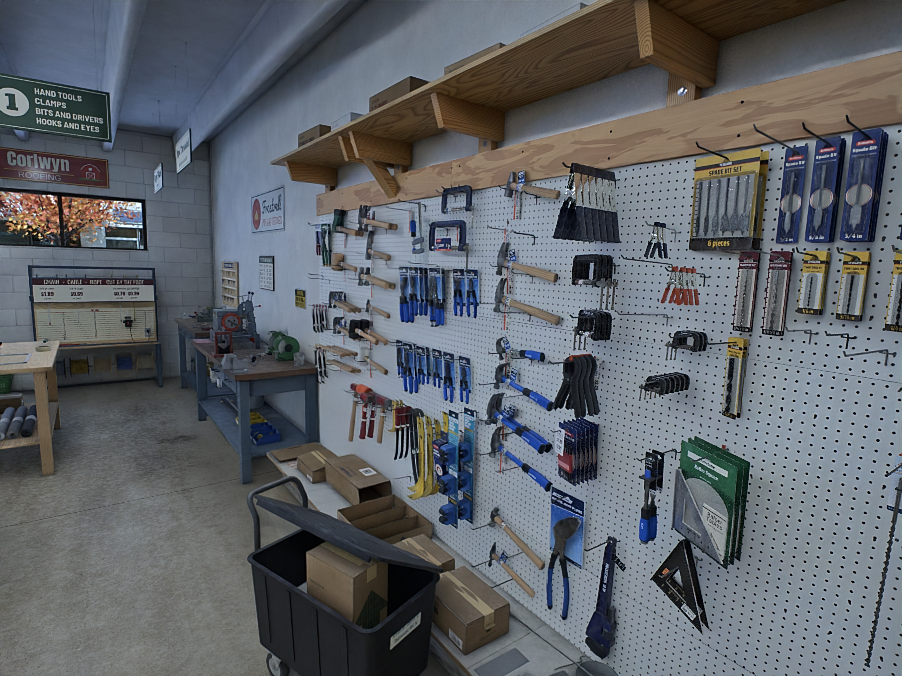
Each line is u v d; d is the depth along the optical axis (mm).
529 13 1964
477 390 2292
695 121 1393
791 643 1286
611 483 1721
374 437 3169
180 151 4098
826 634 1221
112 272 6434
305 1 2691
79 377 6374
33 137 5783
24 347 4355
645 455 1452
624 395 1659
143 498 3480
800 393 1241
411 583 1928
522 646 1885
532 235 1932
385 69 2892
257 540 1979
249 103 5099
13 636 2168
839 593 1194
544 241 1907
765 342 1300
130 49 3111
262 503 1874
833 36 1179
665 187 1499
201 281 7074
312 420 4026
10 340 5914
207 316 6353
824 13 1190
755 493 1341
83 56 3983
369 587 1691
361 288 3195
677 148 1440
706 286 1417
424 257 2584
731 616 1457
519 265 1968
